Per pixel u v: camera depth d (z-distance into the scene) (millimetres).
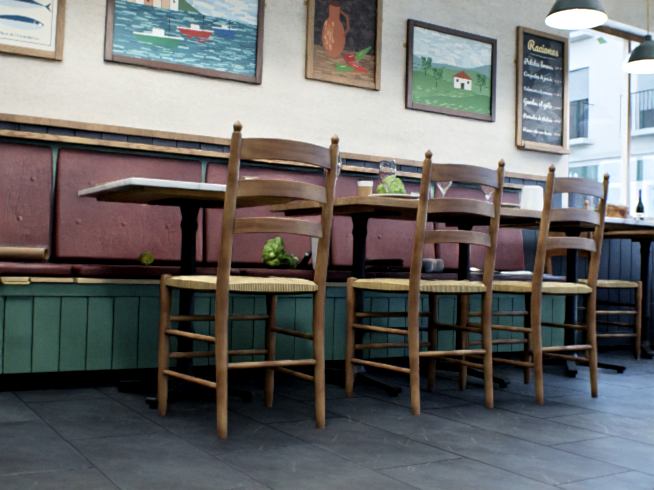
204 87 3738
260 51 3867
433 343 3159
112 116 3507
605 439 2342
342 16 4132
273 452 2075
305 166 3935
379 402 2882
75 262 3372
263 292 2323
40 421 2352
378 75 4236
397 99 4332
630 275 5338
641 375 3811
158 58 3606
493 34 4710
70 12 3411
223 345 2231
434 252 4340
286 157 2281
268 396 2719
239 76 3807
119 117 3523
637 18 5425
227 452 2059
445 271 4387
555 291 3006
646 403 3003
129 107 3548
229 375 3297
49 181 3297
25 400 2678
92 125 3434
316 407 2397
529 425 2529
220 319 2233
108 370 3031
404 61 4359
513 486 1812
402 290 2731
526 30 4821
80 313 2938
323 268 2416
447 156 4514
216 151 3756
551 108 4945
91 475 1793
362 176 4151
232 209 2222
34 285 2848
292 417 2552
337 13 4116
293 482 1797
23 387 2866
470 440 2287
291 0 3988
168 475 1820
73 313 2924
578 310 5063
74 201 3340
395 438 2290
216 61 3757
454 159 4541
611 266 5235
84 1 3443
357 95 4194
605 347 4835
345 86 4155
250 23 3852
